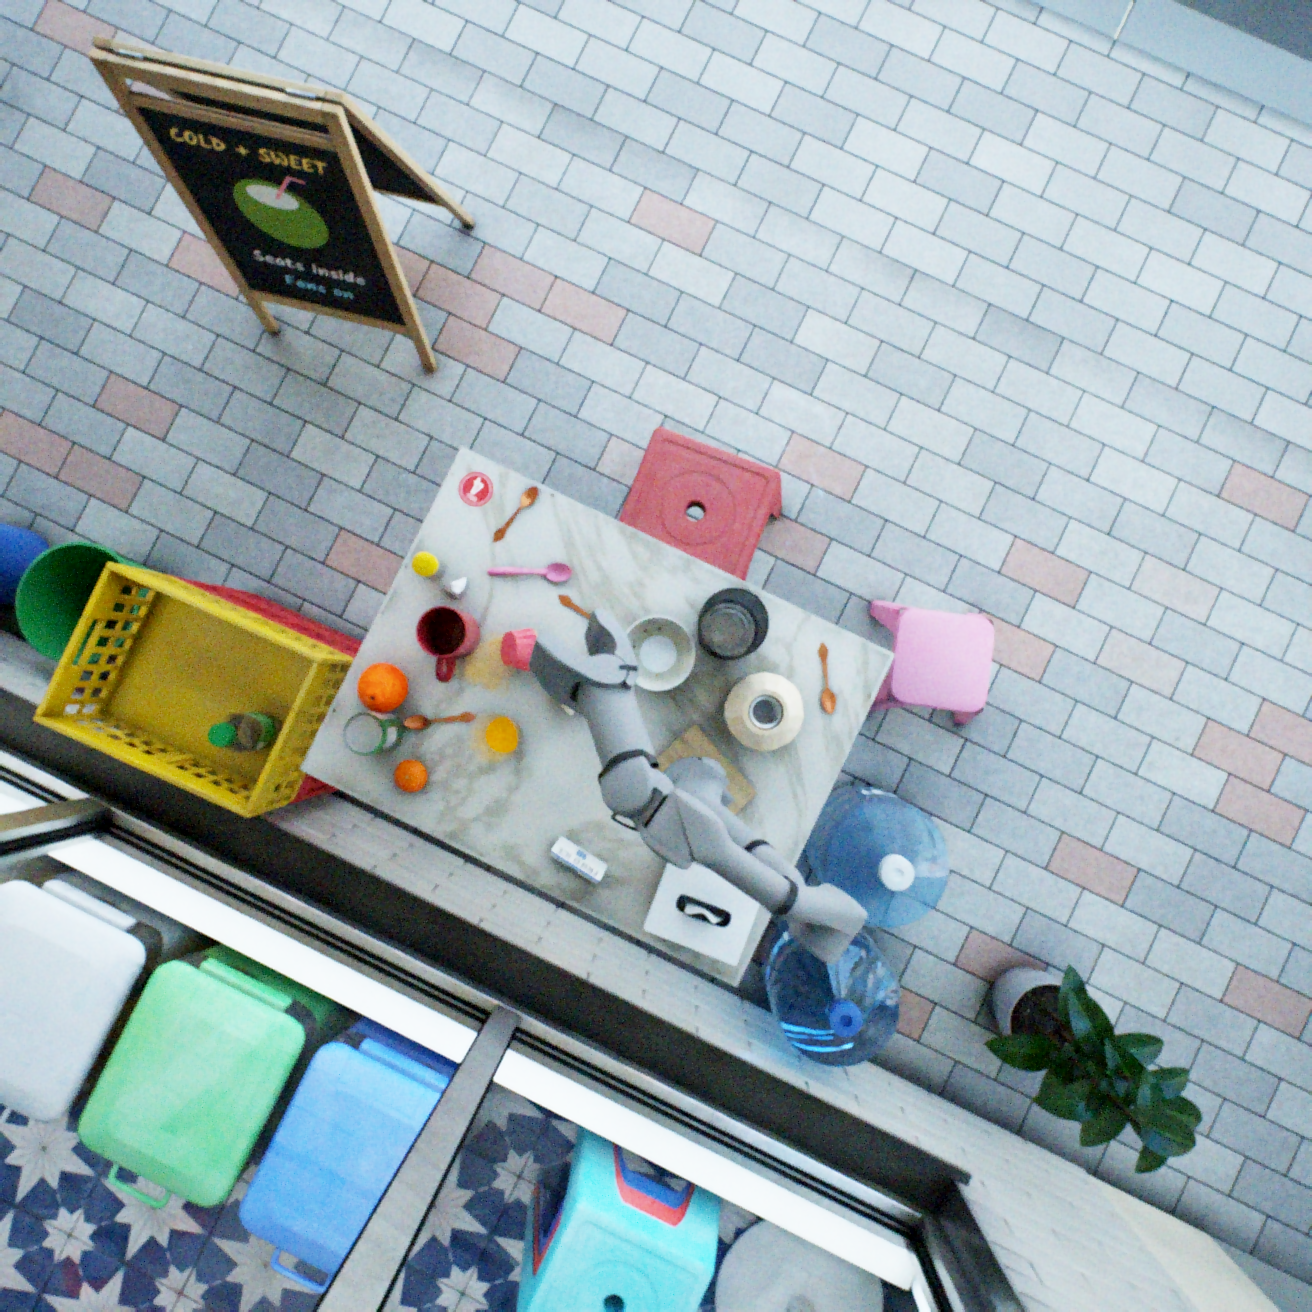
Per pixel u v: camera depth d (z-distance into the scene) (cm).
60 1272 223.5
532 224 235.4
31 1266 223.7
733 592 140.4
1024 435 229.9
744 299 233.2
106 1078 173.3
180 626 191.6
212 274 236.4
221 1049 172.3
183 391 234.9
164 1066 172.4
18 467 234.7
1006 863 224.2
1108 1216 195.9
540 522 156.4
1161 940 222.5
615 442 231.9
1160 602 227.0
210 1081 172.0
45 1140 225.3
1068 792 224.9
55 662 226.6
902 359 231.6
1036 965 222.8
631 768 106.8
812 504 230.0
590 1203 167.9
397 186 213.1
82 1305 222.9
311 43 239.3
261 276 211.9
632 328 233.4
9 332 236.6
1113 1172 219.8
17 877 201.1
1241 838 223.4
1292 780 223.9
